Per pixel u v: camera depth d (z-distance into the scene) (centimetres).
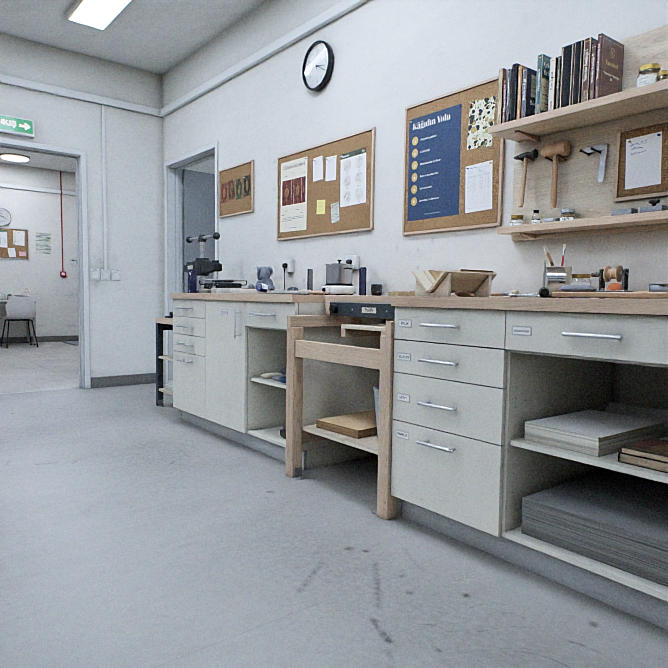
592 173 244.5
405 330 230.7
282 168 422.2
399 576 192.7
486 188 286.0
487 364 200.9
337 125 374.6
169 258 586.9
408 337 229.6
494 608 174.3
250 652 151.2
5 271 1013.1
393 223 338.2
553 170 252.7
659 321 157.6
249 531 227.1
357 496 268.2
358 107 358.5
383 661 148.3
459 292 217.8
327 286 325.2
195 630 160.6
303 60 400.5
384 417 239.3
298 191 407.8
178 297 402.1
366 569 197.2
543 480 212.8
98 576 190.3
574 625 166.4
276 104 427.7
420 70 318.7
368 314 276.5
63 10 455.8
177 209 587.6
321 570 196.0
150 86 576.2
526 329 188.5
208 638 157.0
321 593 181.0
